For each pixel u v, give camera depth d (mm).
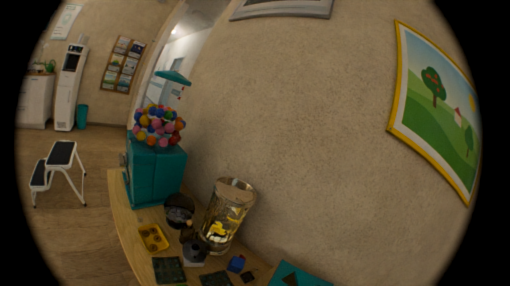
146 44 1448
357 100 237
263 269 307
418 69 109
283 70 339
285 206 325
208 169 484
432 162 101
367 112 224
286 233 317
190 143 553
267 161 360
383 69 186
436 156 94
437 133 92
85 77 841
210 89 499
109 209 600
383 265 137
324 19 257
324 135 283
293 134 324
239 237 401
